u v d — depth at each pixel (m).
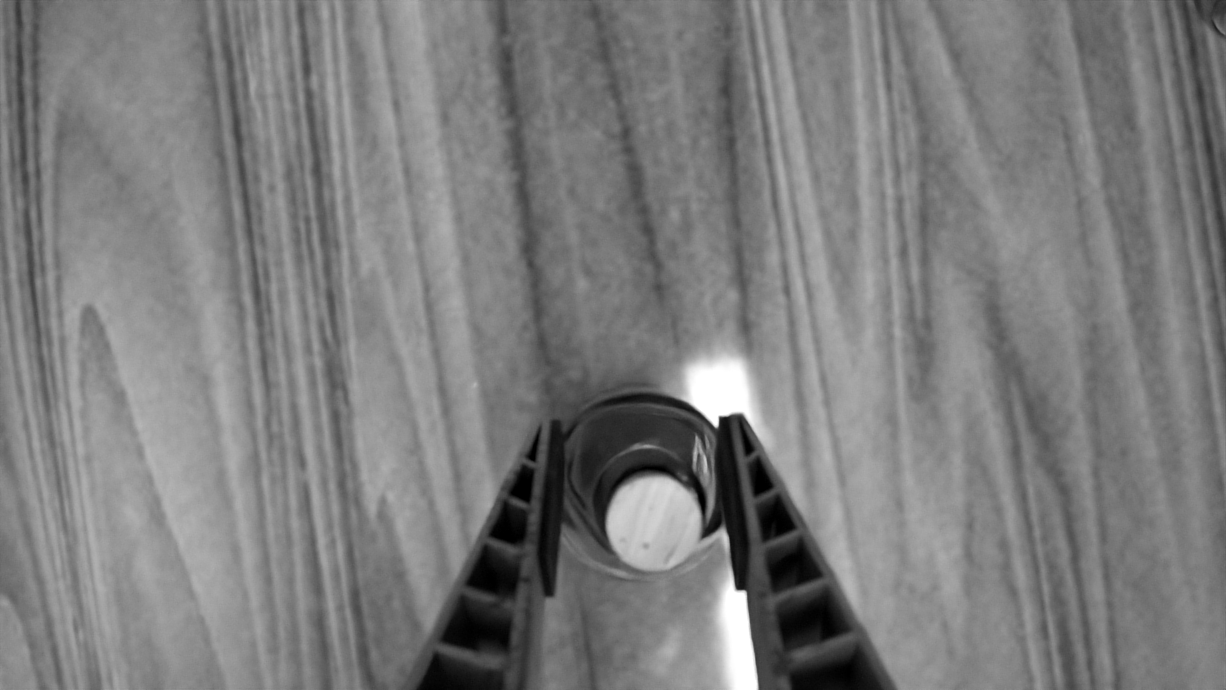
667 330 0.228
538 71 0.228
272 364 0.225
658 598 0.227
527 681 0.111
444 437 0.226
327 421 0.225
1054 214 0.232
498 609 0.114
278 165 0.226
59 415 0.223
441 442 0.226
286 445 0.225
